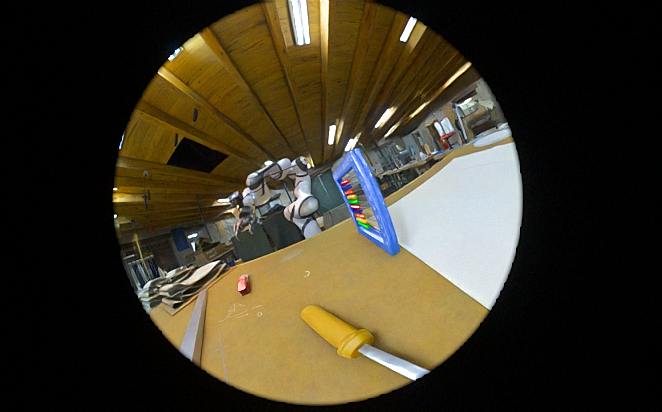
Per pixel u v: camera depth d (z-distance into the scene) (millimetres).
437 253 119
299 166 948
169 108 502
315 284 230
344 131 4894
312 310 118
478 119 288
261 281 330
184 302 188
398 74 1495
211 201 4382
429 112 4019
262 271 421
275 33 432
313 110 2732
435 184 352
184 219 3325
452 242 108
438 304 54
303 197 825
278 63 1016
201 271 488
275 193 8476
